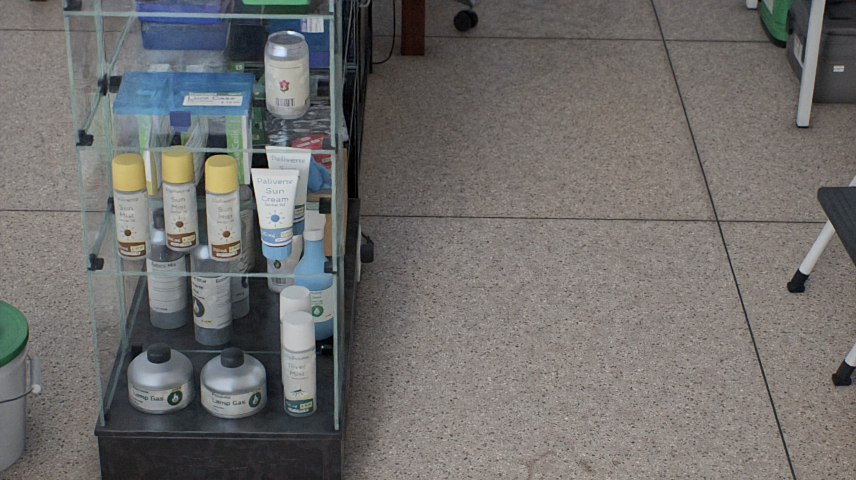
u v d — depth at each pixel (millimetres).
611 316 3355
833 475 2920
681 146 4019
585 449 2973
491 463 2933
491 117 4140
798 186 3851
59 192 3767
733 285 3467
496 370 3183
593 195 3797
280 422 2819
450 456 2949
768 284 3473
